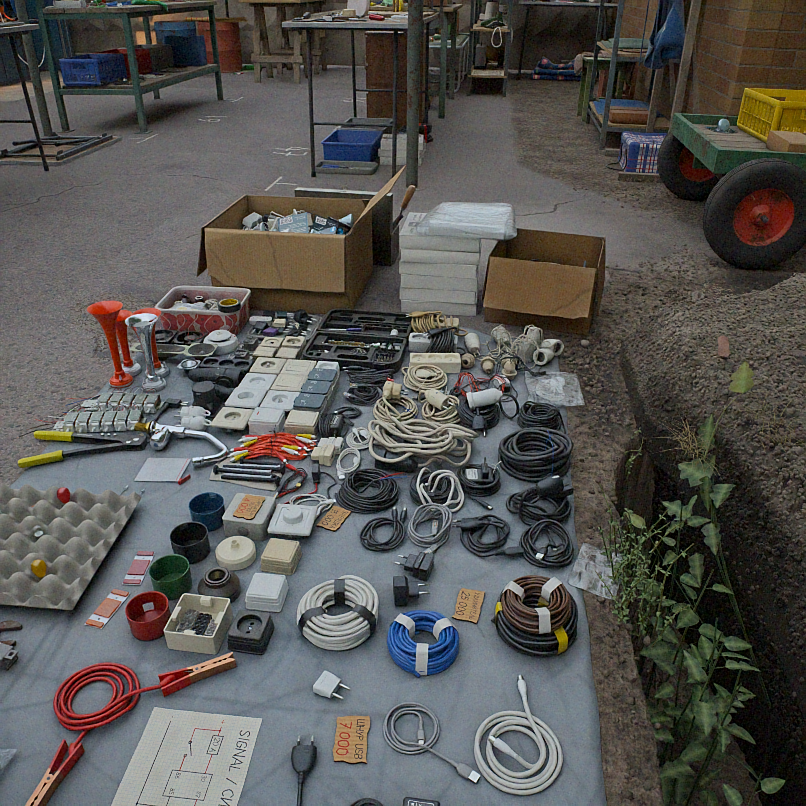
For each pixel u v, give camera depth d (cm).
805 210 249.0
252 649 111.6
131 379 185.4
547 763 96.6
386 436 156.5
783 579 113.6
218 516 136.1
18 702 103.6
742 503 127.8
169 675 106.6
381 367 189.5
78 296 236.7
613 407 177.1
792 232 253.9
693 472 124.9
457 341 208.6
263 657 111.6
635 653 162.9
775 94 307.3
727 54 353.4
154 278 250.9
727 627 145.2
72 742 98.3
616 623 118.8
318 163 394.1
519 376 191.0
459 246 213.1
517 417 172.3
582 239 229.6
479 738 98.5
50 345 205.2
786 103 273.8
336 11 425.3
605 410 175.6
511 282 208.7
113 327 176.8
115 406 172.1
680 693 153.8
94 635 114.7
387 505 142.3
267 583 121.0
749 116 302.8
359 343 203.3
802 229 252.5
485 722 100.5
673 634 139.0
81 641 113.6
